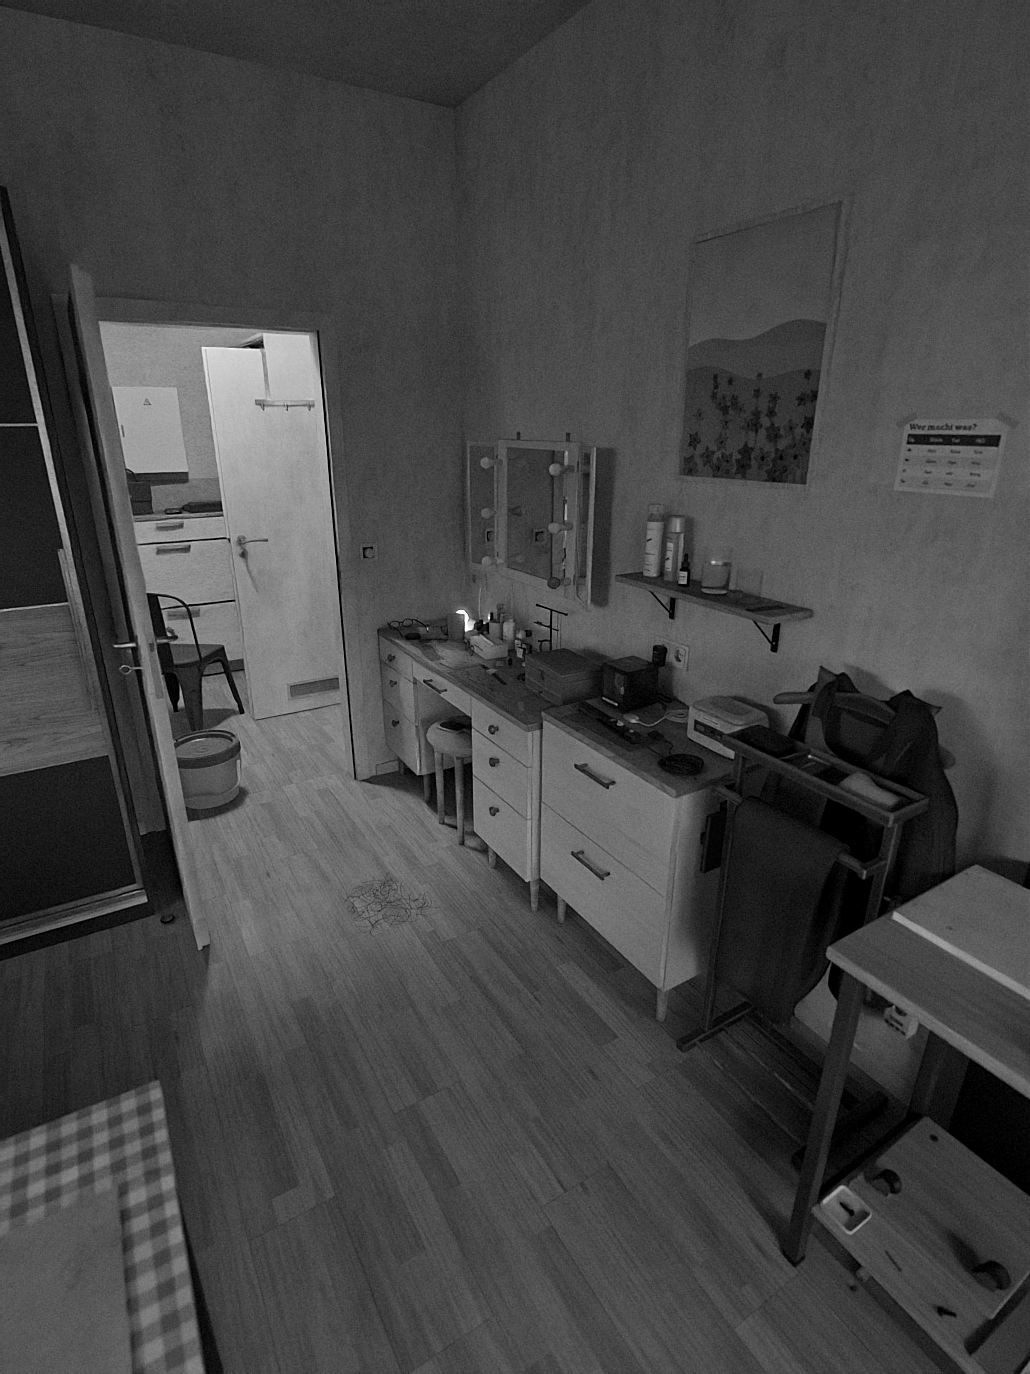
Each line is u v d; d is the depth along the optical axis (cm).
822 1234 152.3
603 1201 159.2
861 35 145.3
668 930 190.0
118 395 425.7
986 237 133.0
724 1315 138.4
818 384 167.2
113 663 276.9
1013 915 126.9
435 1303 140.4
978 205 133.2
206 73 237.0
